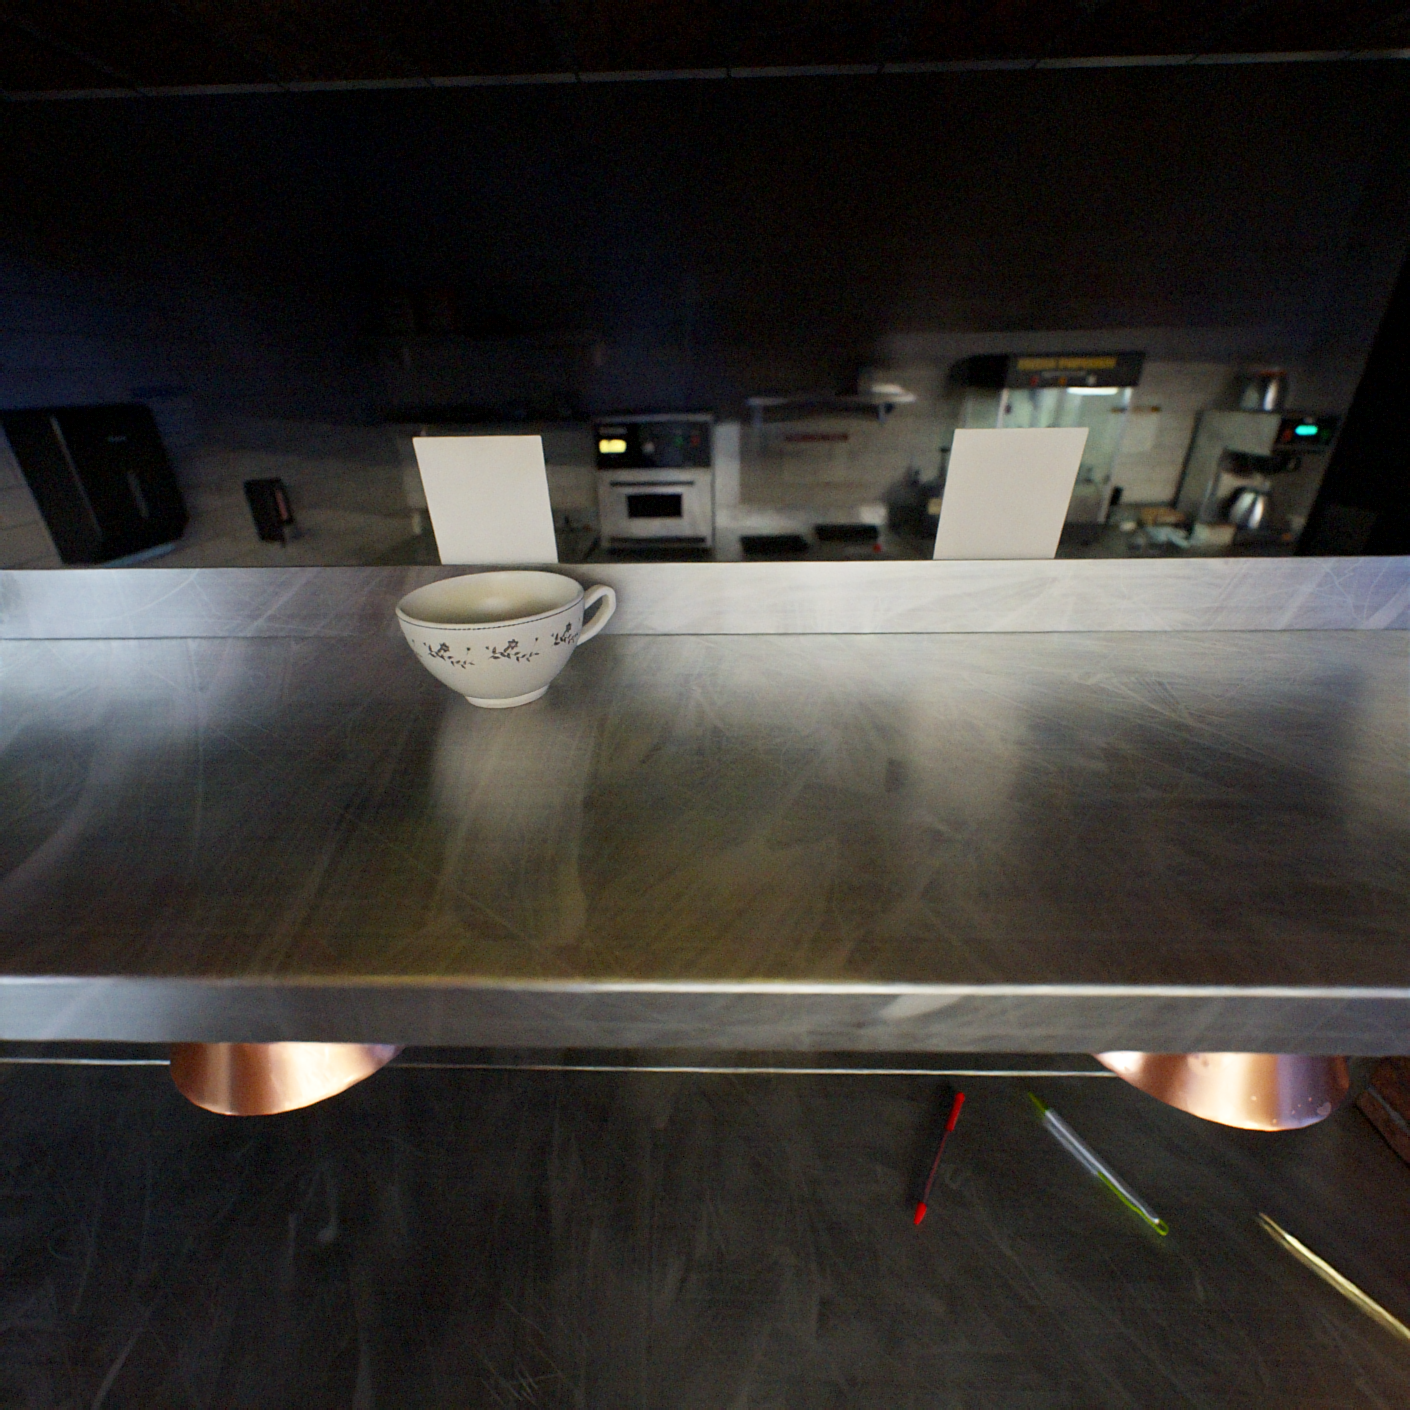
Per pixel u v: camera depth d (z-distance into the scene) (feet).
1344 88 8.544
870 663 1.359
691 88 8.705
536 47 1.034
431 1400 1.595
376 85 1.159
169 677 1.353
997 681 1.273
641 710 1.188
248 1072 1.229
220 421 6.931
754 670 1.337
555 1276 1.811
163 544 5.841
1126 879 0.781
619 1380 1.622
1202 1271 1.796
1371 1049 0.674
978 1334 1.688
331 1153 2.107
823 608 1.487
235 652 1.470
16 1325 1.732
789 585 1.466
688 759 1.037
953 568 1.440
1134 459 10.580
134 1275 1.826
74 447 4.903
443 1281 1.805
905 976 0.662
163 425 6.205
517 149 9.031
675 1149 2.102
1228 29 1.014
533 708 1.202
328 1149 2.118
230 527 7.069
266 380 7.638
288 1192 2.008
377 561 9.437
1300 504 10.010
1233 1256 1.825
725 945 0.701
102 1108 2.248
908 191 9.131
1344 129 8.724
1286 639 1.439
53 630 1.556
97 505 5.084
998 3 0.930
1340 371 9.351
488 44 1.021
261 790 0.978
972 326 9.824
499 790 0.968
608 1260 1.842
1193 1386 1.594
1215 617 1.474
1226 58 1.111
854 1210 1.941
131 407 5.398
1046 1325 1.701
